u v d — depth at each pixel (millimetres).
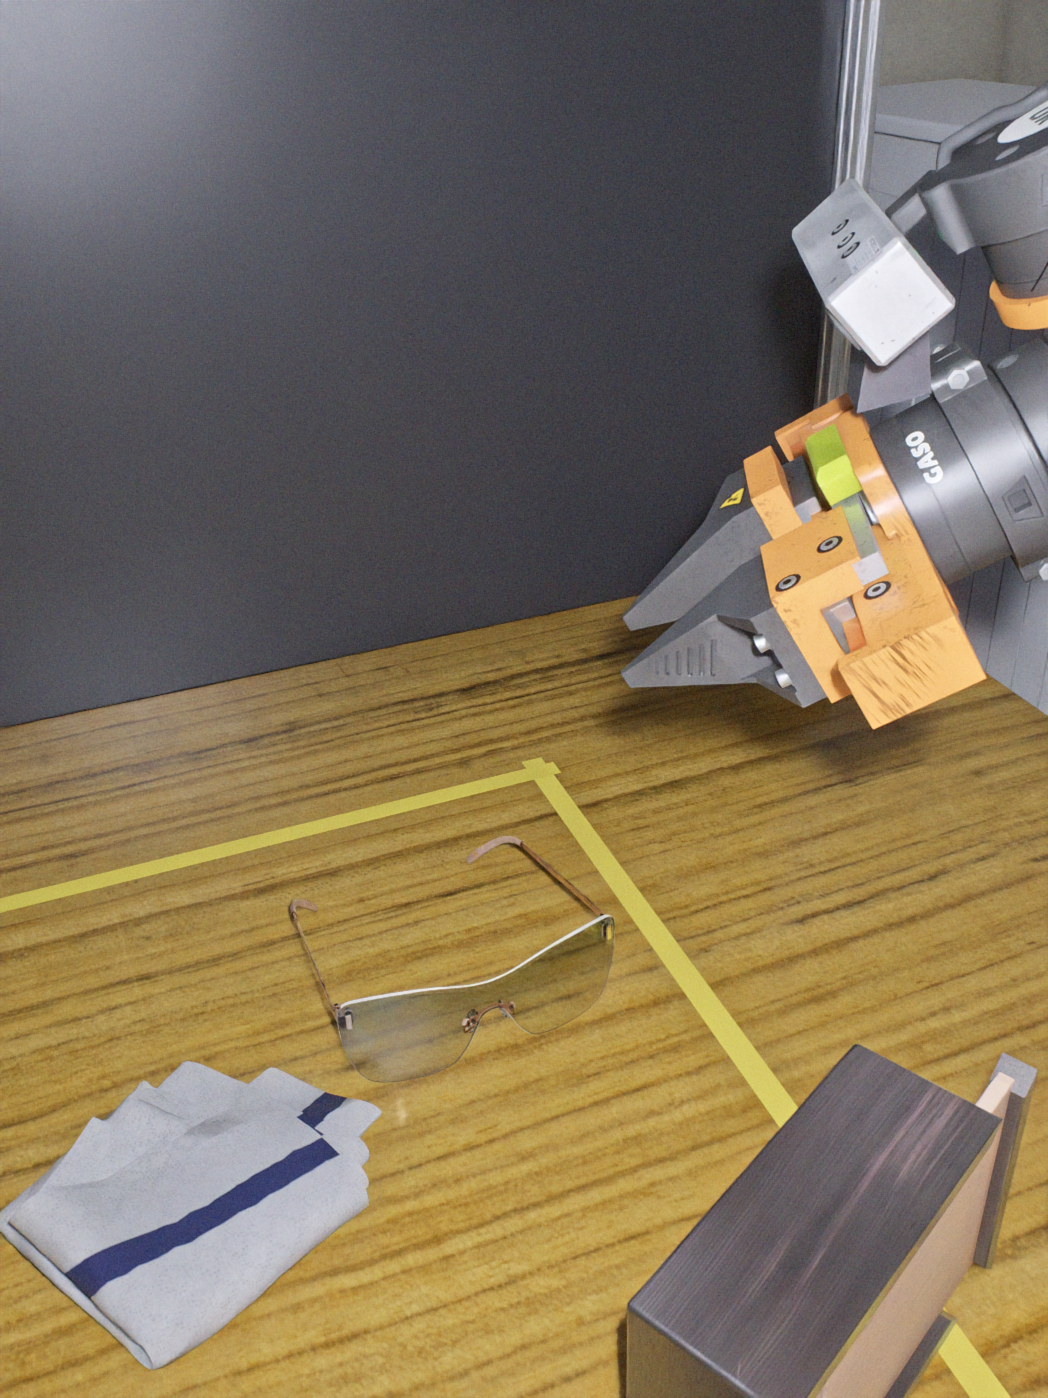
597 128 859
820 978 665
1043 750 837
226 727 898
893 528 384
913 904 712
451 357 898
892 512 385
